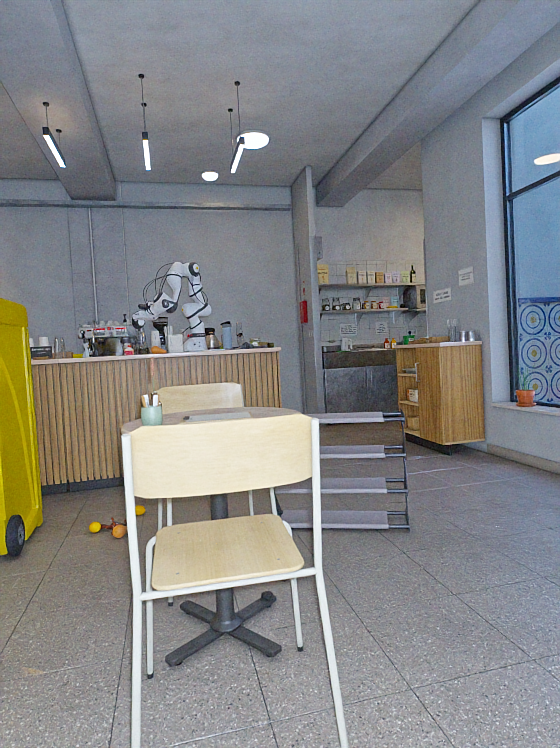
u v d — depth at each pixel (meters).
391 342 6.351
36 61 3.053
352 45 3.478
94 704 1.330
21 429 2.645
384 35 3.385
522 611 1.668
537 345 3.989
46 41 2.869
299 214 6.089
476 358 4.022
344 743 1.079
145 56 3.474
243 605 1.808
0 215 5.592
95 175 4.981
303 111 4.402
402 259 6.795
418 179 6.395
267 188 6.320
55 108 3.629
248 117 4.458
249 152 5.238
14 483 2.488
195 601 1.857
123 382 3.554
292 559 1.151
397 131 4.338
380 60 3.679
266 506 2.951
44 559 2.334
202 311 3.908
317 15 3.145
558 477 3.224
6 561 2.335
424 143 4.694
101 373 3.538
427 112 4.011
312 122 4.625
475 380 4.025
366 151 4.854
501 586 1.844
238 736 1.191
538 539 2.254
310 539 2.402
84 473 3.506
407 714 1.233
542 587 1.821
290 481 1.076
